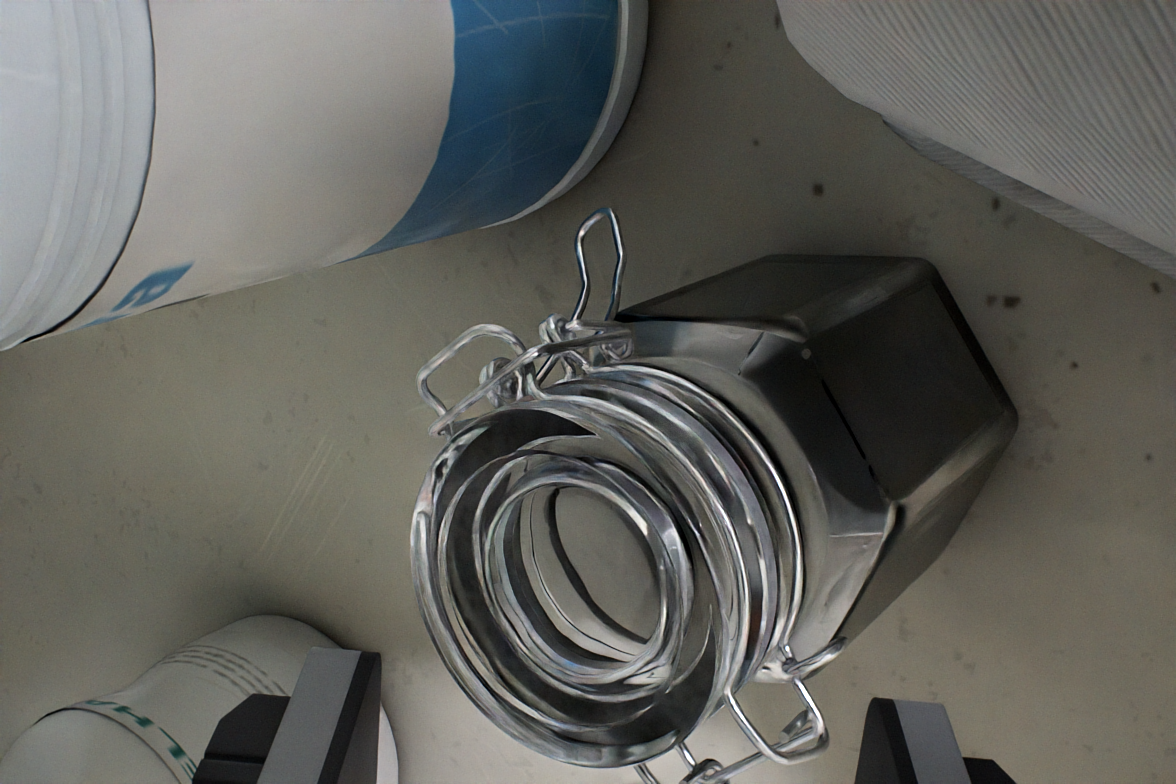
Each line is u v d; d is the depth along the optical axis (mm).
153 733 313
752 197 277
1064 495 259
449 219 258
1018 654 270
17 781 306
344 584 355
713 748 310
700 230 284
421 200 241
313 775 130
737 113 274
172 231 193
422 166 232
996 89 140
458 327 320
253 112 194
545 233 302
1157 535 252
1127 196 144
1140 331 245
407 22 216
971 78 141
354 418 342
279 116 198
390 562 346
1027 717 272
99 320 206
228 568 376
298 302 342
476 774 347
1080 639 263
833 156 266
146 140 181
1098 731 265
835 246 270
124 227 186
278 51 195
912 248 263
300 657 349
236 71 189
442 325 322
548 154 264
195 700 329
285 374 350
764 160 274
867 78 156
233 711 145
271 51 194
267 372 353
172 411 373
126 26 174
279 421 354
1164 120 129
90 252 183
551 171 271
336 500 350
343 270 333
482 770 346
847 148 265
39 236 175
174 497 380
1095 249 246
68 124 169
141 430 381
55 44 166
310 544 358
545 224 302
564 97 257
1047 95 135
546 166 267
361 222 231
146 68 178
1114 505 254
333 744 134
